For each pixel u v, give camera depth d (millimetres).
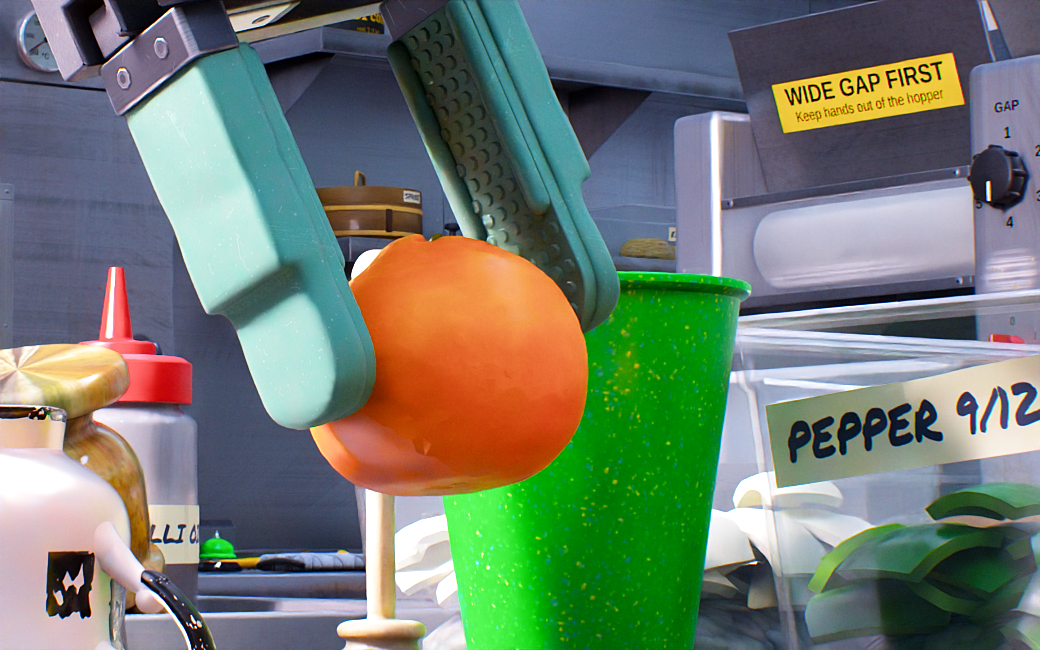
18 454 631
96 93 3964
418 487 578
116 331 1212
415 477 569
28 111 3897
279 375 562
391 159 5231
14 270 3863
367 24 4950
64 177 3922
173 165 568
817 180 2899
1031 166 2587
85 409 1018
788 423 722
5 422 631
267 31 611
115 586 635
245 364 5002
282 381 562
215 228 563
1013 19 2699
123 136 3984
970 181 2611
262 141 557
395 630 643
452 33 607
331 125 5157
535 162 597
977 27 2689
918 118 2774
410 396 560
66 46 581
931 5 2726
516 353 562
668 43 5665
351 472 579
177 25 556
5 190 3861
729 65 5759
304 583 4099
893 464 694
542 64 607
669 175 5636
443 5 608
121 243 3967
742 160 2941
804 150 2902
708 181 2928
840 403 707
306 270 553
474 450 562
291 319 556
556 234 596
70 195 3925
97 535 626
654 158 5616
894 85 2785
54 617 618
